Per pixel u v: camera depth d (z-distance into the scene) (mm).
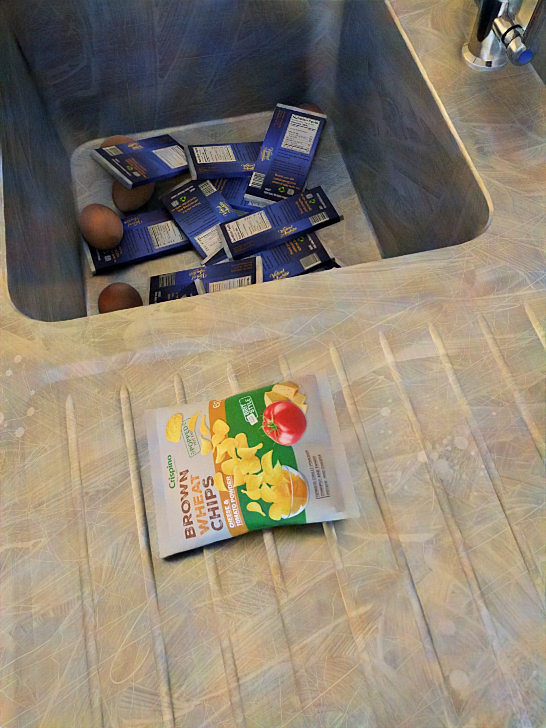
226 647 437
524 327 562
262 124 1078
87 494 491
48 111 953
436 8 768
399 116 799
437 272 583
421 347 553
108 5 883
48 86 944
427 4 772
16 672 427
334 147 1052
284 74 1036
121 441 512
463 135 666
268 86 1048
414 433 513
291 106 999
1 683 424
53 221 825
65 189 952
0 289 575
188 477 465
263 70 1021
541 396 530
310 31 982
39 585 460
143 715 421
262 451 449
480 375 539
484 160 649
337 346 553
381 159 886
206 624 447
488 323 564
